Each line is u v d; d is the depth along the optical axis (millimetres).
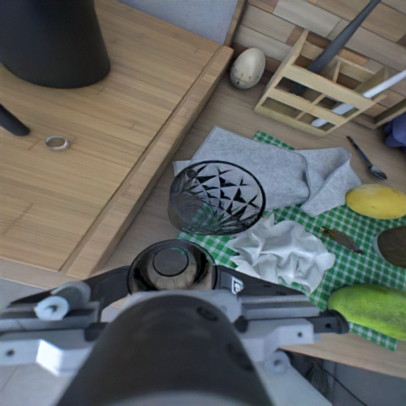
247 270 233
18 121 188
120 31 297
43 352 71
